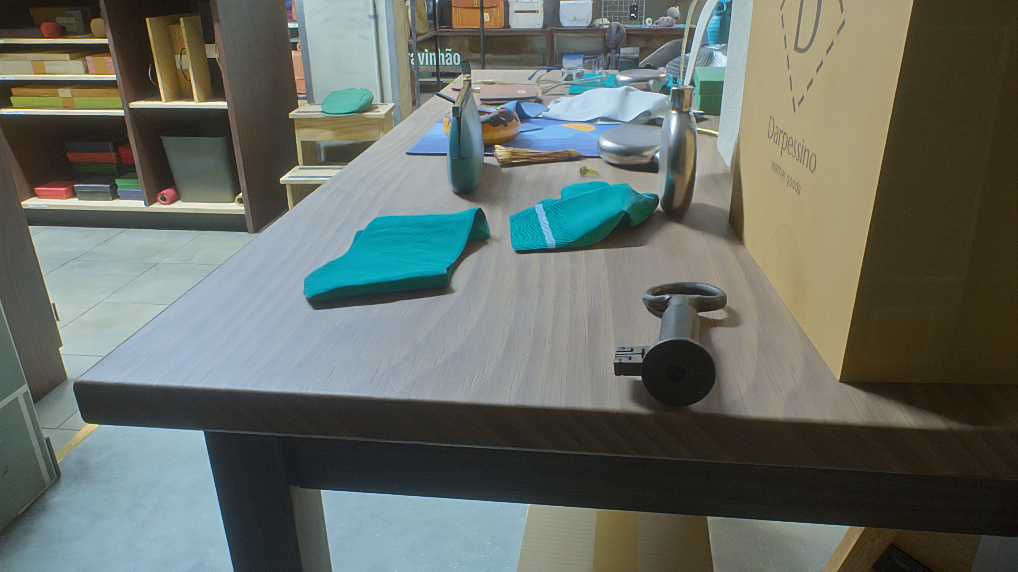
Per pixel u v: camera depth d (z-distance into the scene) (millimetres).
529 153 849
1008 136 354
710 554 804
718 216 662
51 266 2618
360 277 525
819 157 432
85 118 3347
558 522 852
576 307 492
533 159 840
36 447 1470
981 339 388
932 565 964
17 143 2960
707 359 369
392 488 491
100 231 2958
